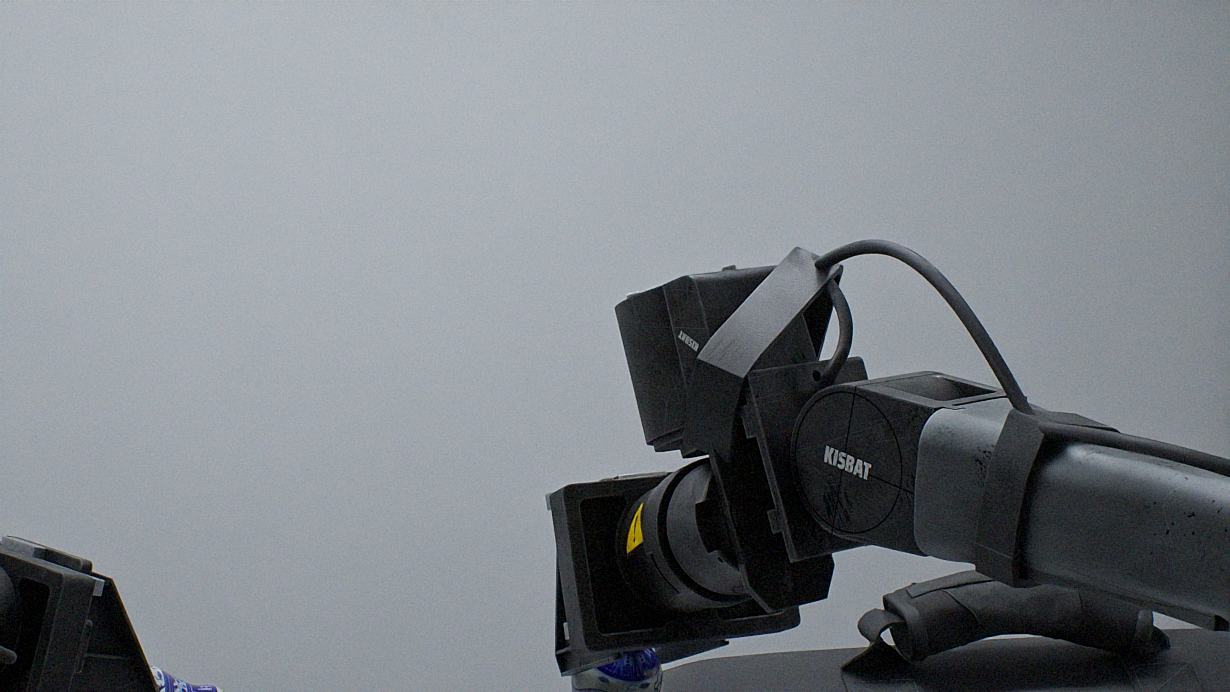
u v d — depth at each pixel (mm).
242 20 1682
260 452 1718
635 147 1753
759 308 1044
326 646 1745
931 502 956
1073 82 1822
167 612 1717
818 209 1789
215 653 1727
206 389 1705
